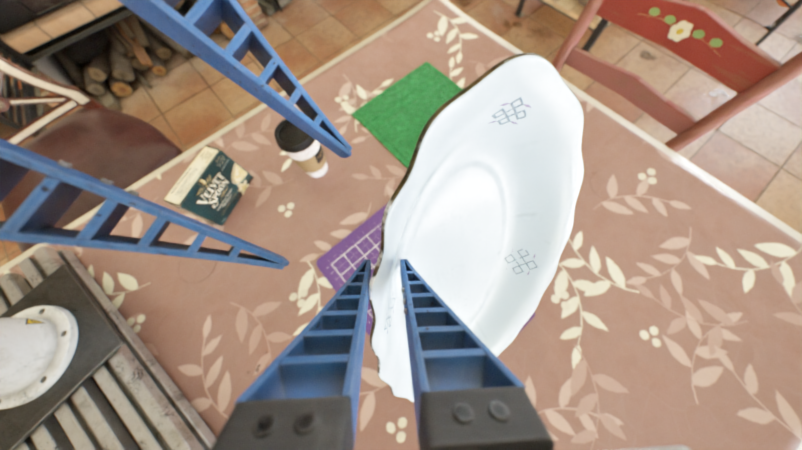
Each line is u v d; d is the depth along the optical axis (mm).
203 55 87
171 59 1693
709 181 442
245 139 514
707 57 469
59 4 1190
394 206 100
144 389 331
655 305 385
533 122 116
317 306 404
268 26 1769
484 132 117
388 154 494
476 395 61
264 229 451
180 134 1477
